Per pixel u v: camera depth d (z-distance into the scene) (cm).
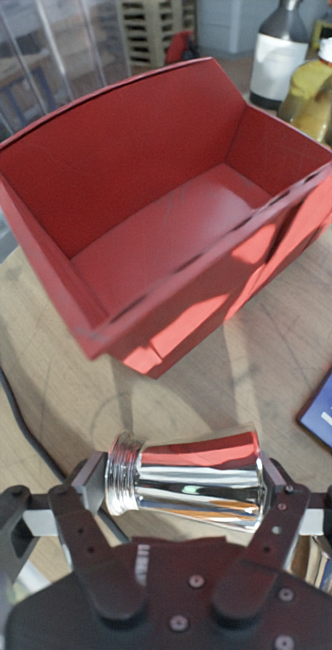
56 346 19.2
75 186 15.7
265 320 19.0
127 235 21.6
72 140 12.6
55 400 17.8
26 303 20.6
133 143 15.8
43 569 13.2
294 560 12.9
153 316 7.6
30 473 16.0
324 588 8.6
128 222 22.1
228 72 196.4
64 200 16.0
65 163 13.7
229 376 17.8
